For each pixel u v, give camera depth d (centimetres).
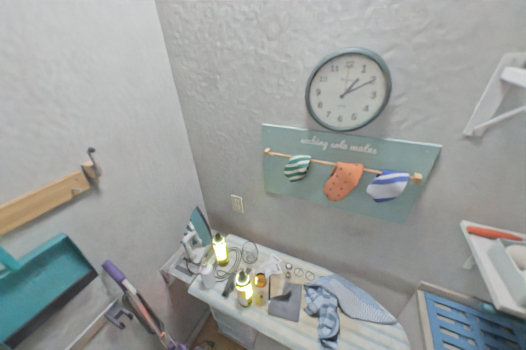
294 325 84.6
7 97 50.8
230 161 104.4
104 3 64.6
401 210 77.6
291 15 62.2
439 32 51.0
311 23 61.1
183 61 86.5
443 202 70.8
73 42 59.8
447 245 78.0
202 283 101.0
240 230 131.8
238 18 69.0
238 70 78.2
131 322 99.7
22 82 52.5
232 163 104.5
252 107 83.6
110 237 81.7
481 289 81.2
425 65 55.1
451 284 85.8
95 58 65.4
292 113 77.7
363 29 56.8
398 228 83.2
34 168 57.8
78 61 61.7
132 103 78.8
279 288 97.4
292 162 82.5
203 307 160.7
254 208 115.0
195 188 122.9
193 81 89.4
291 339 80.9
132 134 81.3
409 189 72.4
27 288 59.9
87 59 63.6
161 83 88.3
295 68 69.3
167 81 90.8
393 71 58.7
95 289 80.4
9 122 51.9
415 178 66.7
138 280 98.4
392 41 55.5
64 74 59.5
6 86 50.3
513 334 76.3
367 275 103.9
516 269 49.8
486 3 45.7
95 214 74.8
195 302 148.6
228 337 153.7
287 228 111.7
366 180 77.5
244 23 69.0
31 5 51.3
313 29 61.7
